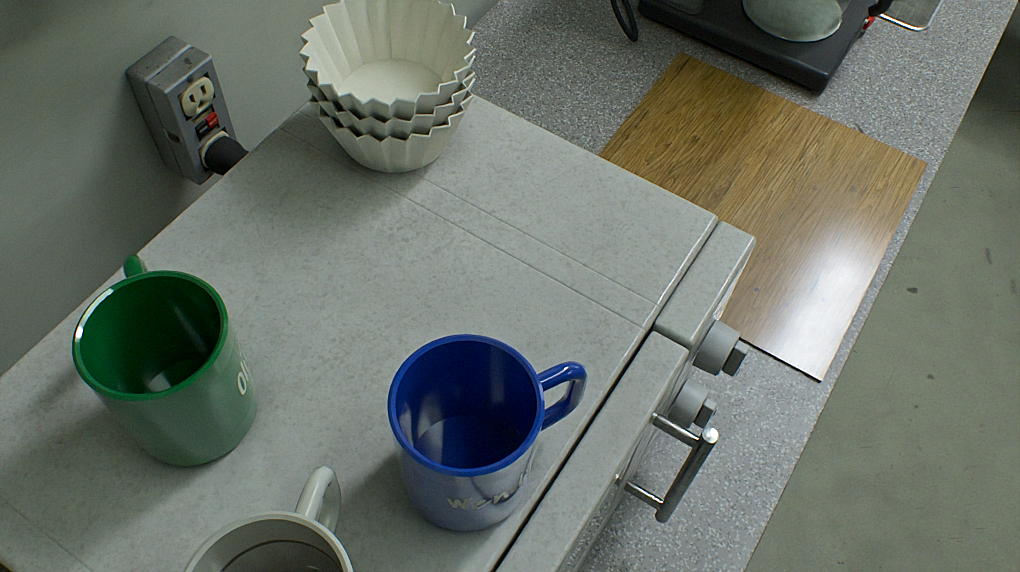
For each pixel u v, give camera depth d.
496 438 0.524
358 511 0.502
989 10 1.208
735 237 0.626
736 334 0.648
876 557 1.685
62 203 0.696
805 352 0.883
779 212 0.984
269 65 0.838
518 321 0.577
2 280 0.680
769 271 0.938
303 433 0.527
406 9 0.632
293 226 0.612
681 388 0.739
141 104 0.709
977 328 1.990
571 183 0.645
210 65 0.699
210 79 0.707
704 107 1.071
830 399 1.872
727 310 0.908
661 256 0.612
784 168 1.021
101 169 0.714
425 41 0.642
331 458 0.519
